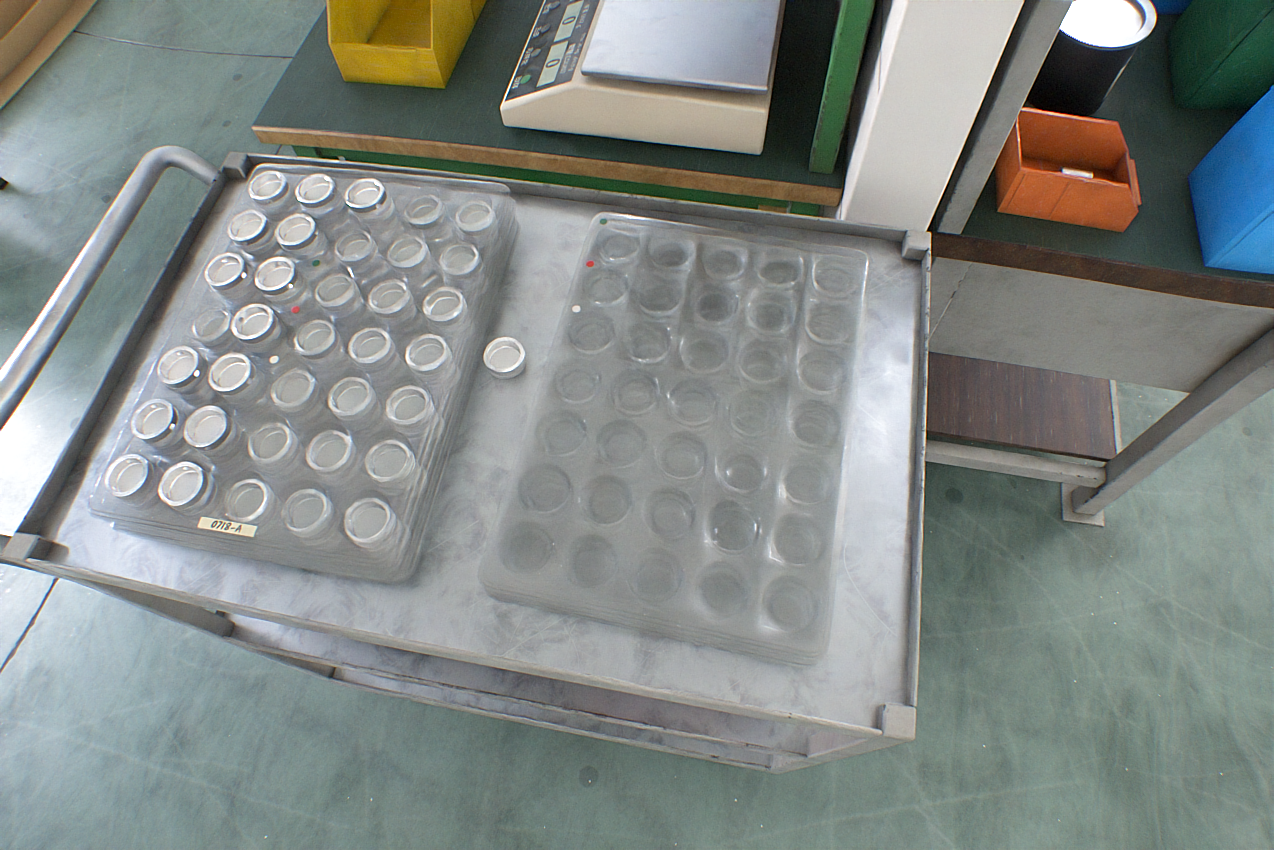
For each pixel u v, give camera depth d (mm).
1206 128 977
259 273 713
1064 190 865
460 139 968
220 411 647
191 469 632
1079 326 1120
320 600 640
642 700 923
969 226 910
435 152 985
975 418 1499
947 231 902
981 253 924
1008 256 919
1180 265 880
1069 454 1466
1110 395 1515
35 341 717
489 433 705
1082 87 941
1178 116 989
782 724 907
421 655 953
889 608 625
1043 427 1486
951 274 1004
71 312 745
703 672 607
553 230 808
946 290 1035
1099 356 1174
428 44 1048
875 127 765
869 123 772
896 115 747
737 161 938
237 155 849
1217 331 1063
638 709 918
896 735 566
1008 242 901
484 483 683
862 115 844
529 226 811
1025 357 1216
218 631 940
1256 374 1056
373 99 1007
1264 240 831
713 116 883
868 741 619
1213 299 906
